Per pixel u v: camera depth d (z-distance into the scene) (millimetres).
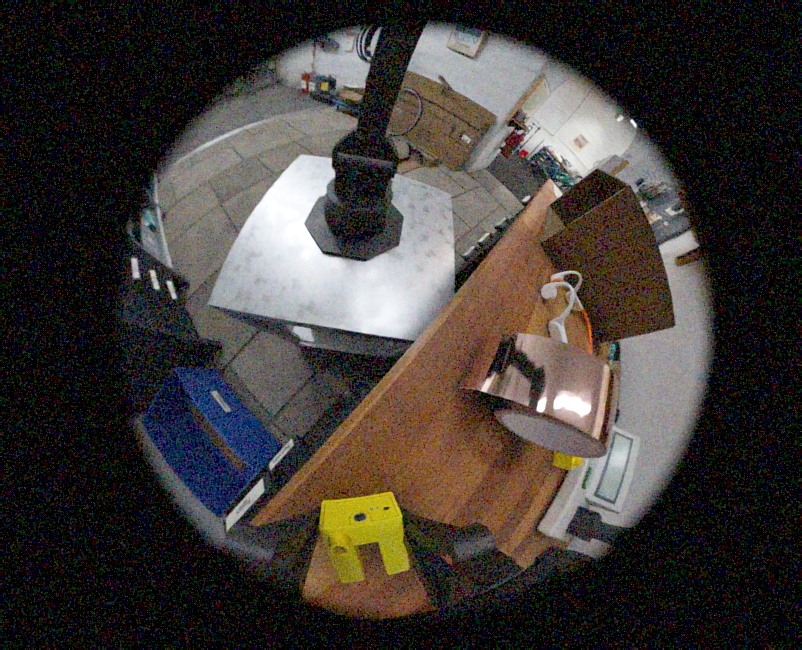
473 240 1452
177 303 412
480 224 1570
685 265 222
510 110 957
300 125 1150
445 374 131
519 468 135
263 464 429
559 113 2165
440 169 1647
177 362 370
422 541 50
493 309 166
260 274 242
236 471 487
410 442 109
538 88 632
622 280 182
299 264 272
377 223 295
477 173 1962
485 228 1582
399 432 109
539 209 317
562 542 132
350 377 859
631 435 152
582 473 139
